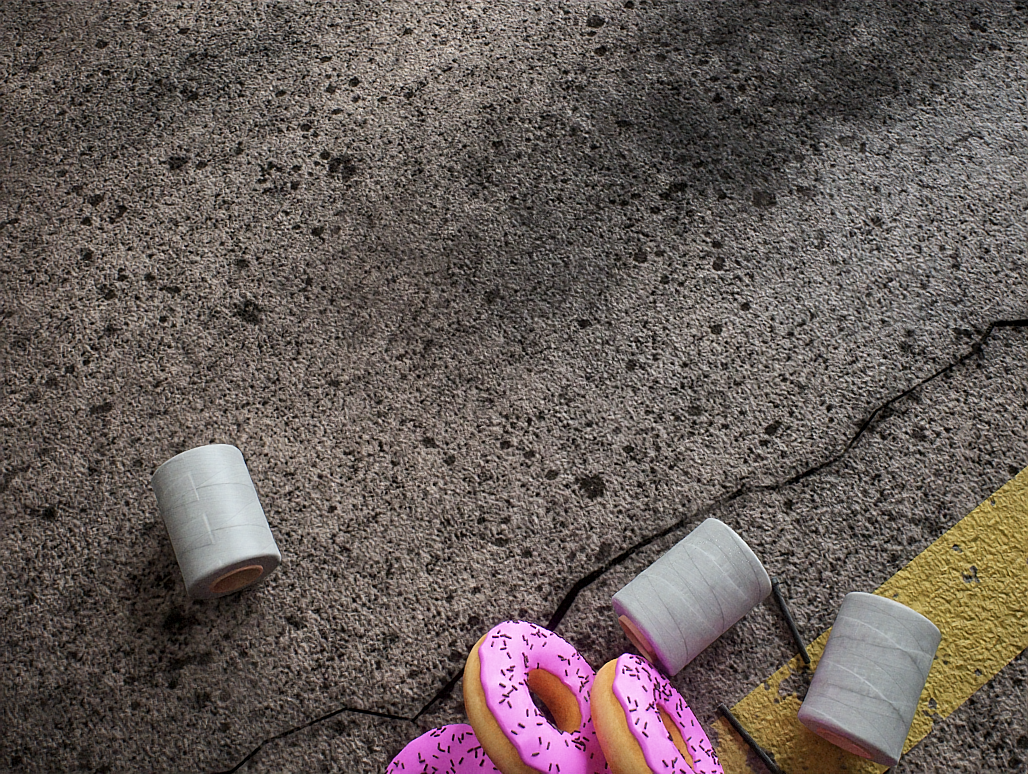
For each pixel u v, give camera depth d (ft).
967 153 2.320
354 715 1.835
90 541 1.985
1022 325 2.131
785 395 2.080
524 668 1.653
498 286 2.200
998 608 1.889
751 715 1.820
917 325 2.139
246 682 1.866
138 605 1.930
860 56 2.443
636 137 2.358
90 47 2.514
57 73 2.481
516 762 1.526
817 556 1.939
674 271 2.206
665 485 2.005
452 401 2.089
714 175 2.308
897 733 1.645
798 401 2.073
